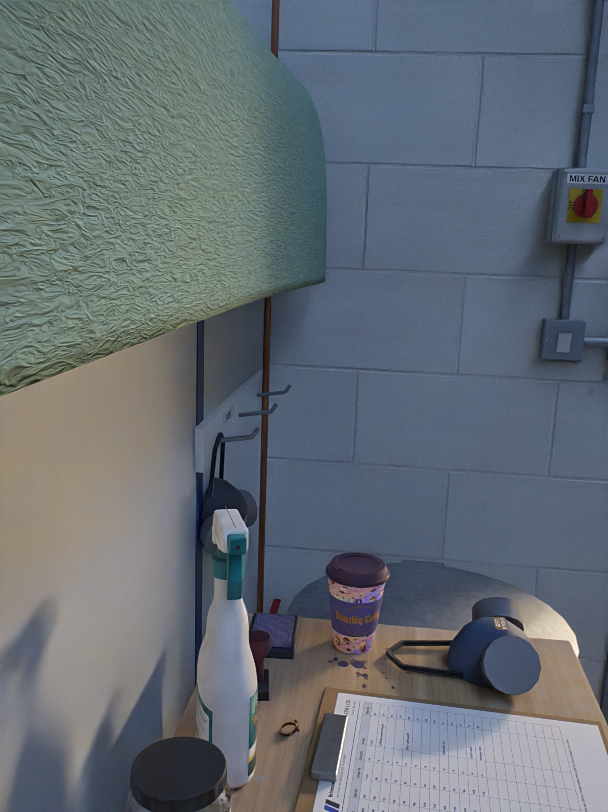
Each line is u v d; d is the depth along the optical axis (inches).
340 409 69.55
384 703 34.97
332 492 71.36
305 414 70.02
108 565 31.83
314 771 29.78
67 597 27.74
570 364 66.40
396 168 64.51
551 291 65.26
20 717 24.53
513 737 32.88
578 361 66.27
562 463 68.36
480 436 68.66
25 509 24.01
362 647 39.28
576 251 63.72
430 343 67.36
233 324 54.48
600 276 64.55
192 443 44.75
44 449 25.10
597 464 68.03
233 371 55.51
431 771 30.55
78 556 28.54
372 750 31.68
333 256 66.67
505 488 69.43
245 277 34.01
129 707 35.83
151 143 19.13
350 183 65.19
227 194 29.44
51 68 13.21
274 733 32.82
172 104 21.18
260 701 35.06
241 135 32.50
